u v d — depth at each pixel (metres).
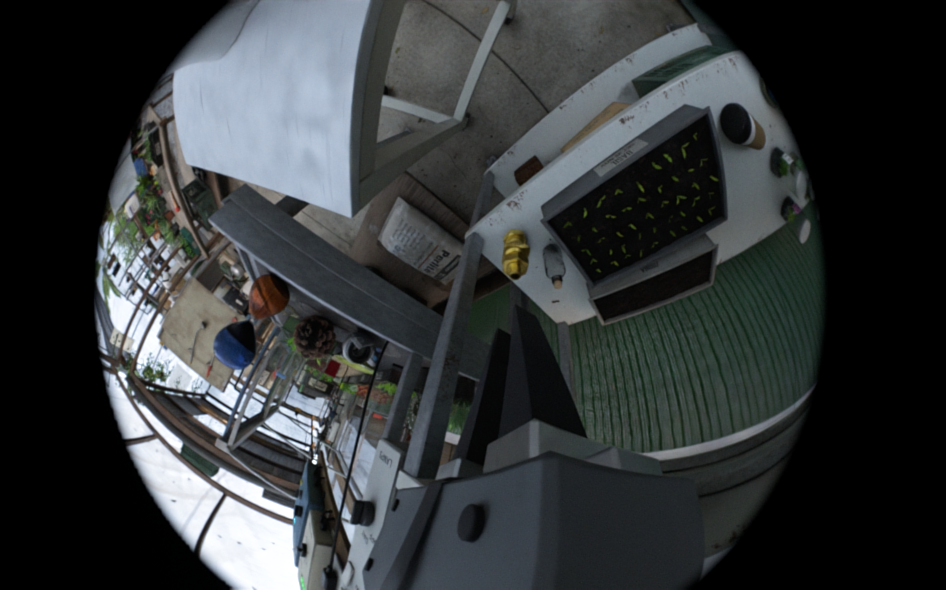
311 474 0.443
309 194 0.169
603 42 0.299
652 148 0.154
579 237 0.296
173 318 0.909
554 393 0.064
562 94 0.503
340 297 0.290
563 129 0.478
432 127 0.369
